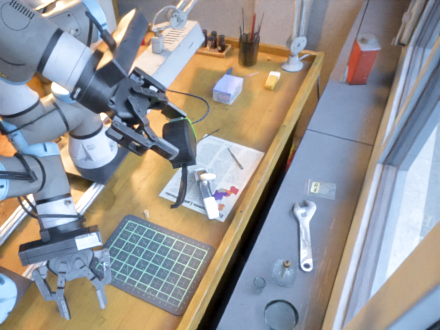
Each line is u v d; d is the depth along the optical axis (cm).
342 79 94.1
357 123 110.1
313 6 175.7
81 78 45.1
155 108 55.3
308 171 100.3
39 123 76.0
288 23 179.4
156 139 49.5
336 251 84.9
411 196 92.4
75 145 88.7
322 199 94.2
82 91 46.1
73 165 93.6
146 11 220.6
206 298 71.6
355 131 108.1
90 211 87.8
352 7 168.4
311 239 87.3
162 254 78.6
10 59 46.5
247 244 151.9
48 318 72.3
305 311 77.0
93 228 56.8
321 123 111.4
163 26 92.1
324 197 94.5
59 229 59.3
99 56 45.8
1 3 41.0
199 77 117.4
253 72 116.6
